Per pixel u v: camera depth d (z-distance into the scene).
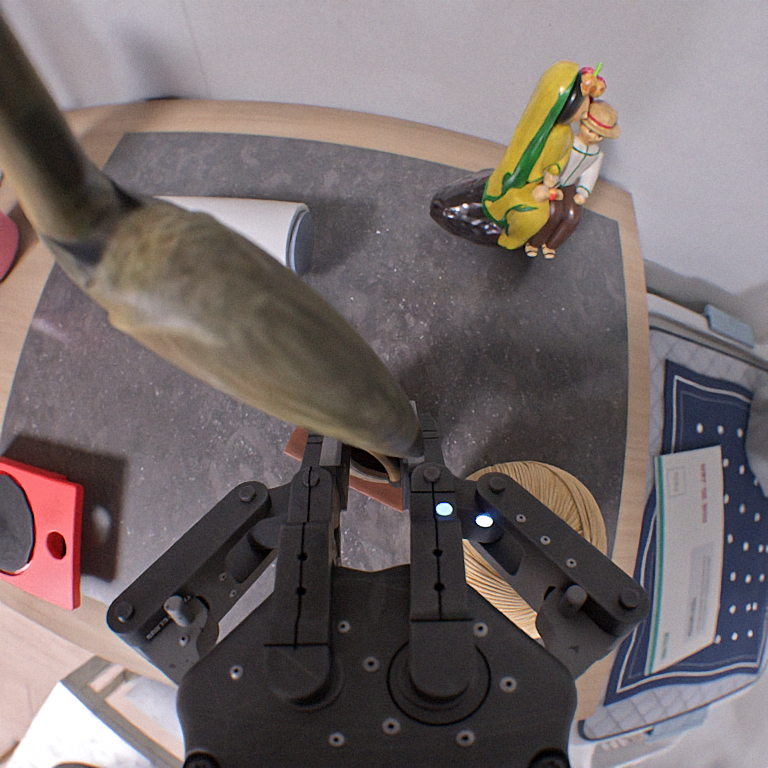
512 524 0.092
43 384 0.201
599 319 0.247
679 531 0.278
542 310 0.243
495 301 0.241
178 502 0.197
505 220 0.199
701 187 0.254
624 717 0.239
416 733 0.051
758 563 0.281
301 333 0.053
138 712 0.774
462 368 0.229
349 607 0.076
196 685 0.058
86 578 0.179
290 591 0.073
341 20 0.198
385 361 0.226
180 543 0.089
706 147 0.212
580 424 0.229
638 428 0.235
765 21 0.089
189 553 0.086
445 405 0.224
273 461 0.208
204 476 0.202
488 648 0.065
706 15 0.112
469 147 0.272
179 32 0.202
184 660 0.067
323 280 0.233
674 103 0.190
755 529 0.290
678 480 0.288
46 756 0.247
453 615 0.067
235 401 0.213
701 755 0.554
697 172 0.240
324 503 0.102
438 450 0.126
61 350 0.207
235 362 0.051
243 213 0.182
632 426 0.234
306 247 0.207
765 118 0.155
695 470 0.292
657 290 0.437
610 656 0.198
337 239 0.240
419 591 0.073
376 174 0.255
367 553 0.202
